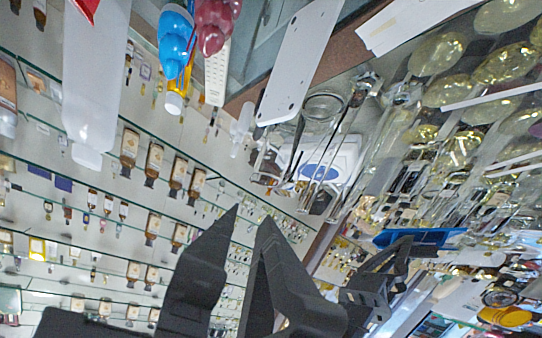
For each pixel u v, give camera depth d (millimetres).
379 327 3169
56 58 915
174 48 313
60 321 66
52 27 870
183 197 1412
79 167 1131
